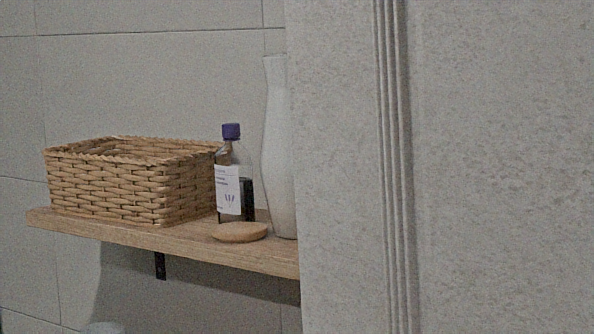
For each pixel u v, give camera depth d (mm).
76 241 2168
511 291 1030
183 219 1701
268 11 1696
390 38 1085
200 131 1850
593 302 968
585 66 945
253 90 1743
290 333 1753
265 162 1540
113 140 1975
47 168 1855
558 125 971
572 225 974
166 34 1883
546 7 965
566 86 961
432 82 1066
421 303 1111
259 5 1709
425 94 1074
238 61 1760
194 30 1831
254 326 1814
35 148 2235
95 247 2123
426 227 1095
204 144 1813
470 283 1063
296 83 1205
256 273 1794
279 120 1519
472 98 1034
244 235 1541
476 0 1017
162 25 1888
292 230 1533
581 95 951
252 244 1531
